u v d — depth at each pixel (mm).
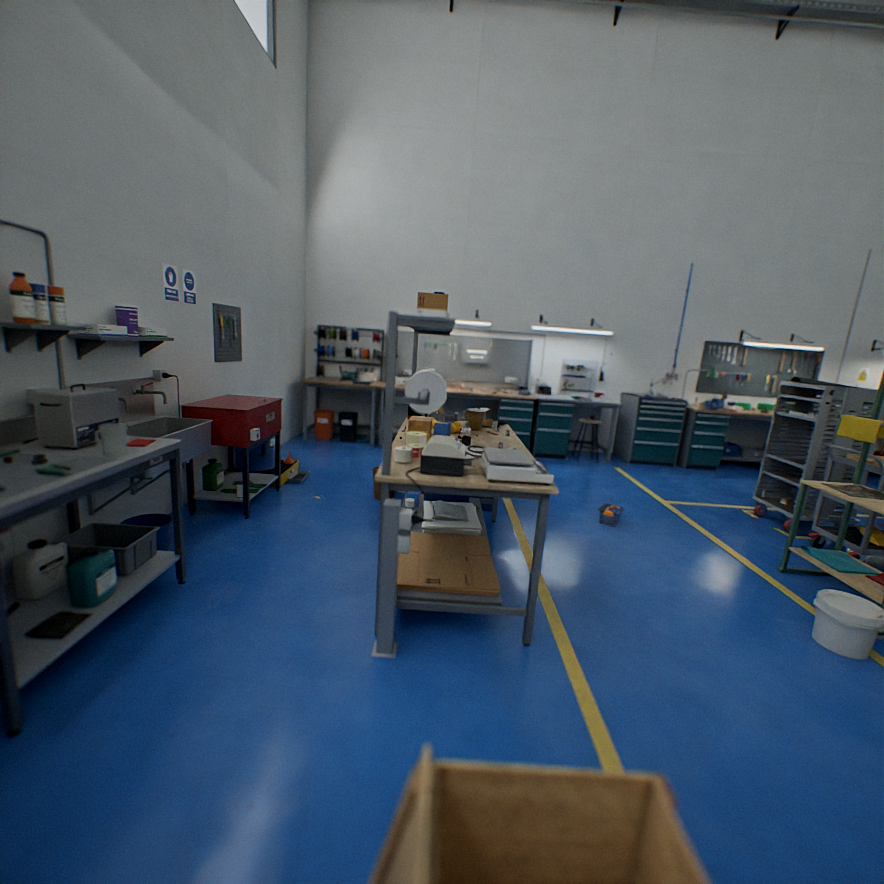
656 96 6300
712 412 6413
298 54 5872
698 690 2169
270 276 5475
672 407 6532
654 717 1986
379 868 1091
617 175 6513
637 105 6324
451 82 6271
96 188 2734
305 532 3573
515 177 6522
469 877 1178
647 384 7148
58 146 2454
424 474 2261
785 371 7084
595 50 6185
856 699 2187
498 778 1111
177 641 2240
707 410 6407
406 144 6436
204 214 3934
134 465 2226
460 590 2437
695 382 7139
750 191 6553
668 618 2755
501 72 6243
